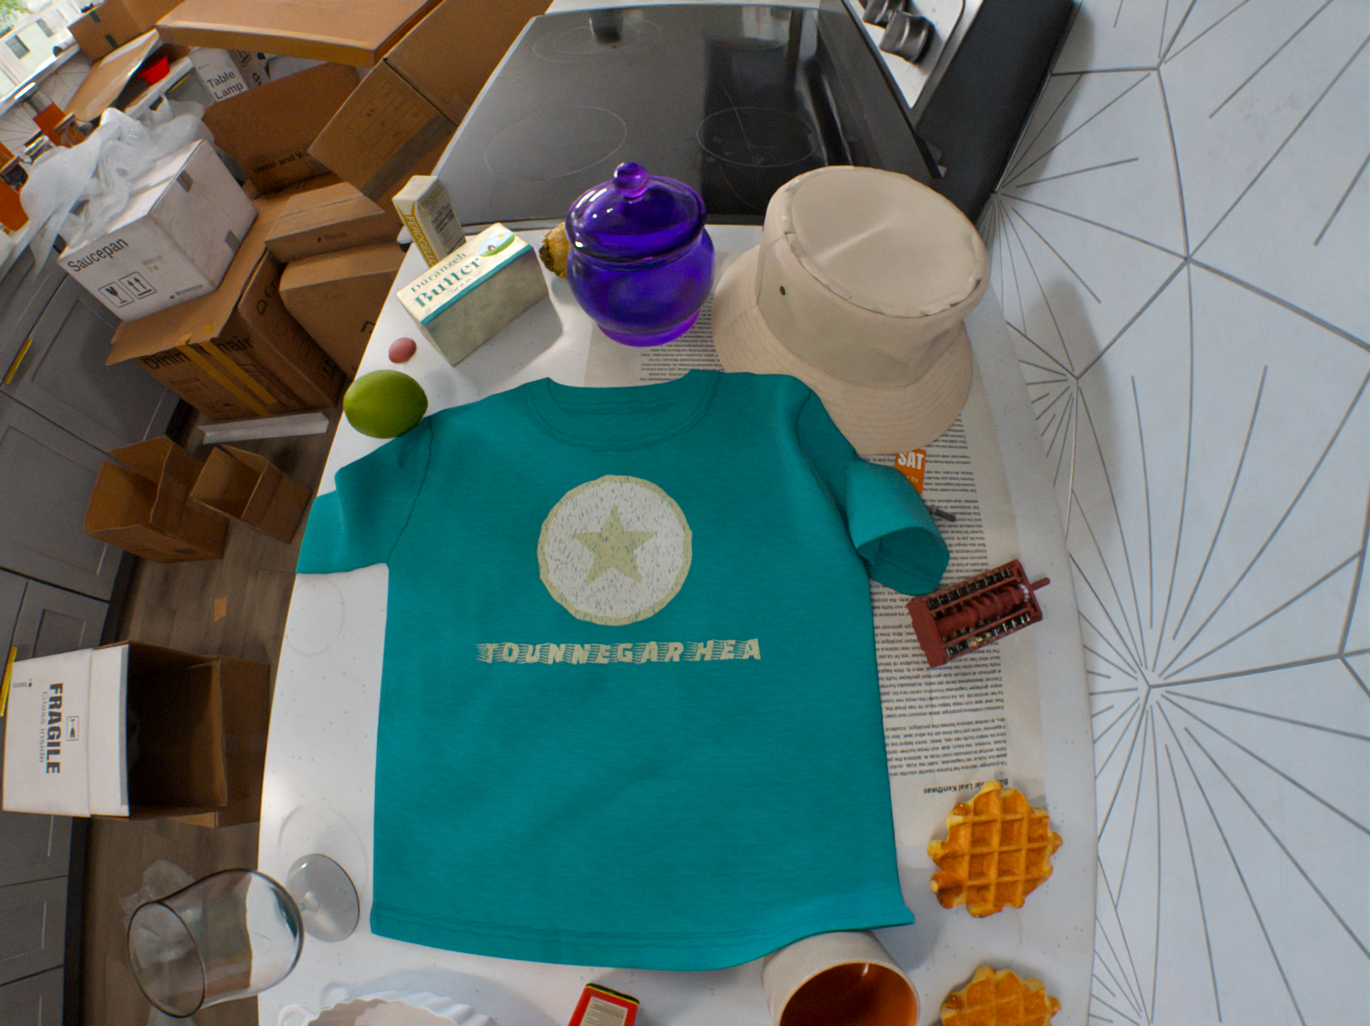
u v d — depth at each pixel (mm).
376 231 1172
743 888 287
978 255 335
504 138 612
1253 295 187
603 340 459
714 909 281
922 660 345
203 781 890
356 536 380
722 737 327
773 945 251
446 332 419
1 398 781
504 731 330
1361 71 97
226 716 996
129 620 1242
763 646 351
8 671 766
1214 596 221
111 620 1208
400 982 254
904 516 349
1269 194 164
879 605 362
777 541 380
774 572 371
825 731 326
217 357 1081
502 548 382
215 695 977
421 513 394
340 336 1366
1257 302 185
